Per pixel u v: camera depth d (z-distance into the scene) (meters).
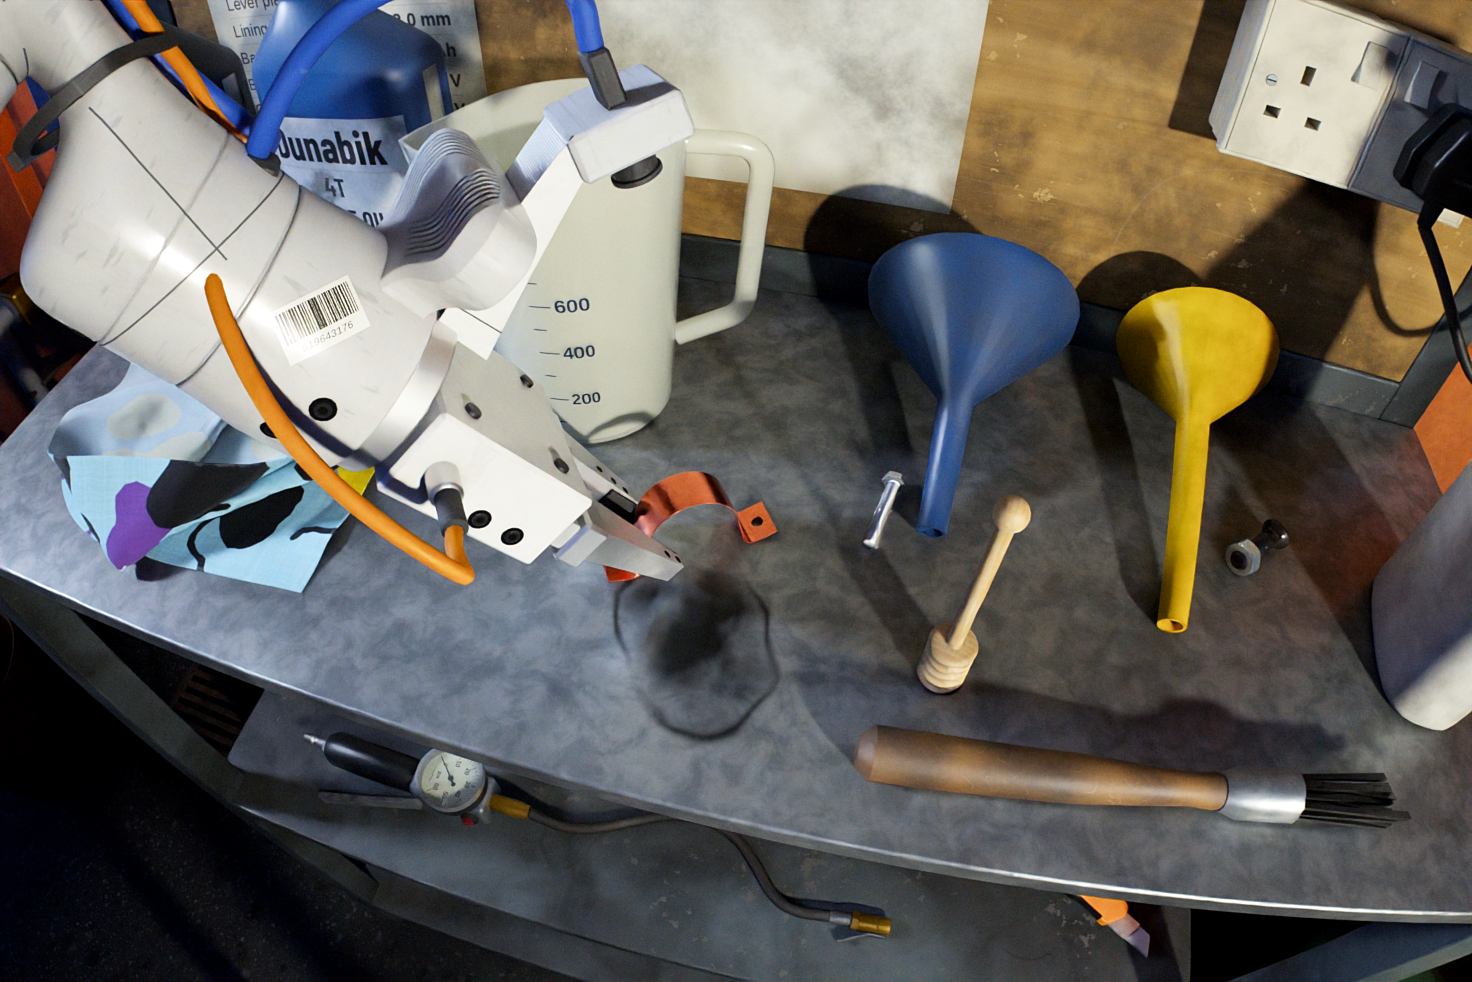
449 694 0.321
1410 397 0.436
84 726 1.186
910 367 0.463
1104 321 0.466
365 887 0.928
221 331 0.177
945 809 0.295
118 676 0.511
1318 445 0.433
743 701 0.325
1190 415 0.387
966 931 0.615
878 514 0.381
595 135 0.215
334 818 0.660
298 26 0.341
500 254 0.199
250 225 0.183
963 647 0.312
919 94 0.396
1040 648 0.342
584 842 0.663
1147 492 0.404
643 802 0.298
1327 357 0.438
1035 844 0.284
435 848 0.650
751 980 0.590
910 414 0.437
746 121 0.431
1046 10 0.346
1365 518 0.395
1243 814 0.275
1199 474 0.370
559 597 0.355
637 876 0.645
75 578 0.348
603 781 0.300
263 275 0.189
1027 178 0.416
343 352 0.207
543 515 0.273
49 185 0.154
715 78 0.415
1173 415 0.402
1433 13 0.278
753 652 0.340
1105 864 0.278
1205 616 0.353
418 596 0.353
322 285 0.200
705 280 0.515
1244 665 0.335
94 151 0.150
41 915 0.953
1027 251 0.366
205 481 0.351
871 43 0.382
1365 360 0.430
